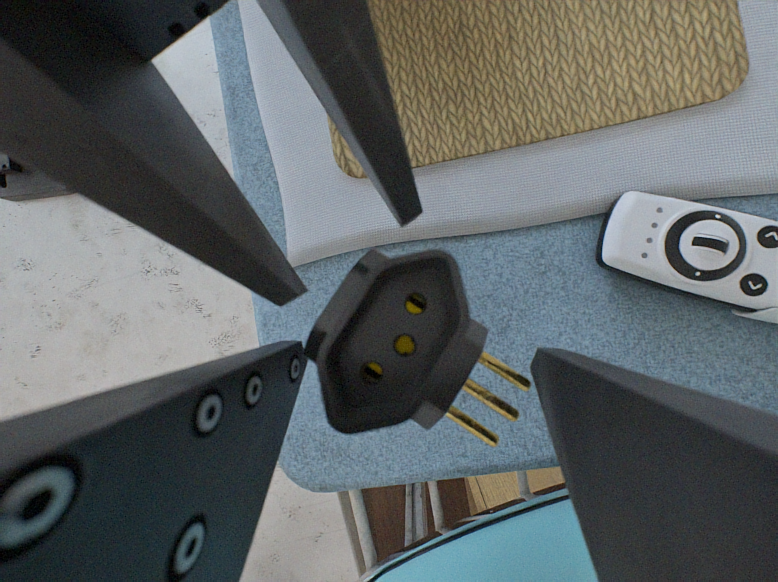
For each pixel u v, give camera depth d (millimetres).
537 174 167
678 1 161
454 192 171
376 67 57
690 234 143
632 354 162
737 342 158
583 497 66
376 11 175
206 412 52
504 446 167
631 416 52
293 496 269
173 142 68
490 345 169
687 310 160
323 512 267
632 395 51
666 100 160
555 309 166
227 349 278
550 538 155
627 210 148
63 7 61
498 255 170
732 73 158
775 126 158
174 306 284
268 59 183
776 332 157
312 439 177
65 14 60
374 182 83
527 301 168
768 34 159
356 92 58
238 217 77
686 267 143
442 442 170
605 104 163
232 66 187
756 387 157
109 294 290
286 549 269
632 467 51
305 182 179
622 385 54
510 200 168
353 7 50
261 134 184
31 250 298
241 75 186
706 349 159
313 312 178
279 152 181
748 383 157
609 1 164
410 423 172
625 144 164
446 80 171
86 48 59
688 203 146
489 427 168
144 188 56
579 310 165
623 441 54
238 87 186
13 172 287
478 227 170
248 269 74
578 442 68
